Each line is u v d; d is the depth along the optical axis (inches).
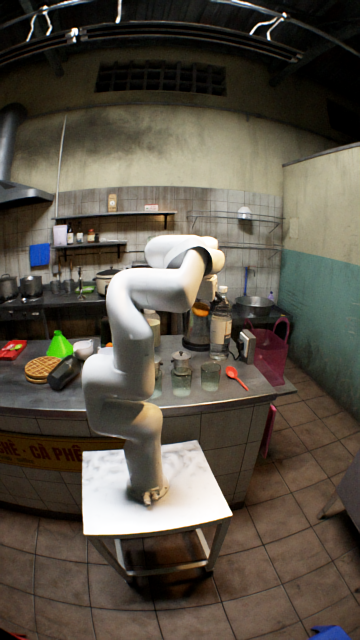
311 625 11.93
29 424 30.86
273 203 113.89
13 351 44.42
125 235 106.44
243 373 41.49
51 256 102.15
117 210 102.40
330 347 89.65
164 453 31.20
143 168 99.00
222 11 47.98
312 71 84.49
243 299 122.34
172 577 29.30
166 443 35.96
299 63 64.11
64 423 31.82
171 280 19.50
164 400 34.36
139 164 98.06
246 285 123.00
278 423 76.26
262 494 50.42
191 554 35.18
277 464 59.63
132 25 23.81
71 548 32.18
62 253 102.91
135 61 79.36
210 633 15.06
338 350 84.95
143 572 25.54
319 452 61.67
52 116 80.47
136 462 22.02
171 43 71.76
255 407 36.95
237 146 102.55
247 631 14.62
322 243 90.48
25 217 93.82
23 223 94.42
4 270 98.42
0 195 68.78
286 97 95.98
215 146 101.04
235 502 45.62
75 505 38.12
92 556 31.59
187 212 108.43
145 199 103.27
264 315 110.18
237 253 118.30
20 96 70.25
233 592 25.23
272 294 128.07
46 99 75.71
